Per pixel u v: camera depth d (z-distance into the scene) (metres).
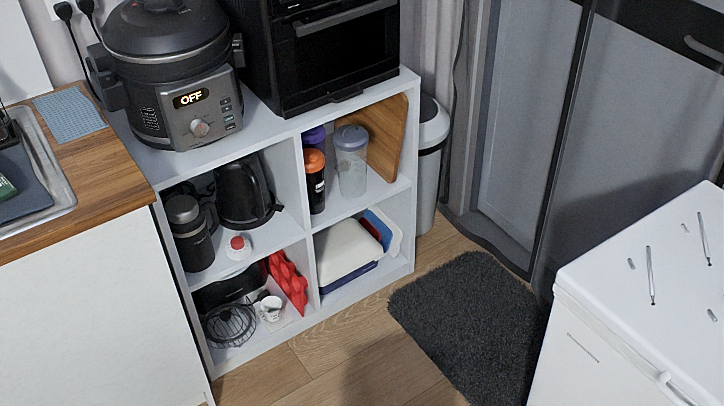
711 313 1.149
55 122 1.530
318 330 2.182
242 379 2.053
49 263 1.333
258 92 1.698
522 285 2.278
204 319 2.143
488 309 2.220
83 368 1.548
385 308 2.241
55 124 1.524
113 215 1.327
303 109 1.664
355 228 2.236
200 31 1.439
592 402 1.332
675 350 1.106
